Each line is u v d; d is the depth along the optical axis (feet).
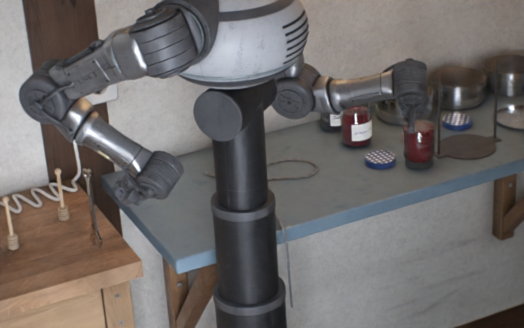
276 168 8.380
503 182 10.033
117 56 5.933
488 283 10.592
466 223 10.200
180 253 7.392
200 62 6.161
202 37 6.020
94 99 8.131
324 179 8.186
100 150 6.426
